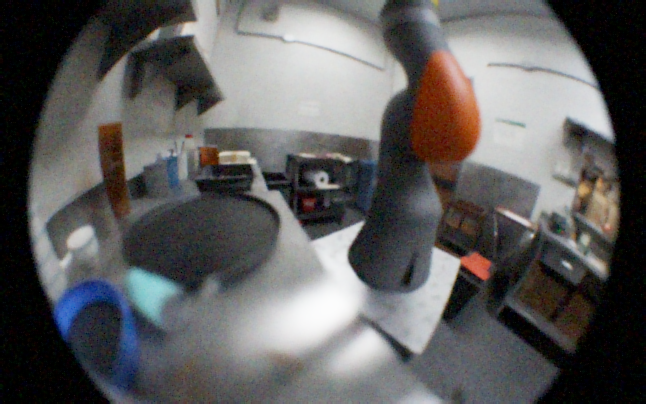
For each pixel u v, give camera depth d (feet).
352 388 0.308
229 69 4.682
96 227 0.576
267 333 0.474
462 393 1.057
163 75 1.616
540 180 2.480
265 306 0.585
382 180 1.174
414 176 1.096
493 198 4.151
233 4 3.378
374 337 0.492
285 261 0.865
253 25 4.223
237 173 2.829
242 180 2.017
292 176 7.382
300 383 0.318
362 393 0.288
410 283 1.048
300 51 5.453
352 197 9.269
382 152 1.207
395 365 0.373
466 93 0.593
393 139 1.065
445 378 1.545
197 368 0.267
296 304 0.620
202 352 0.328
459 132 0.662
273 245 0.981
